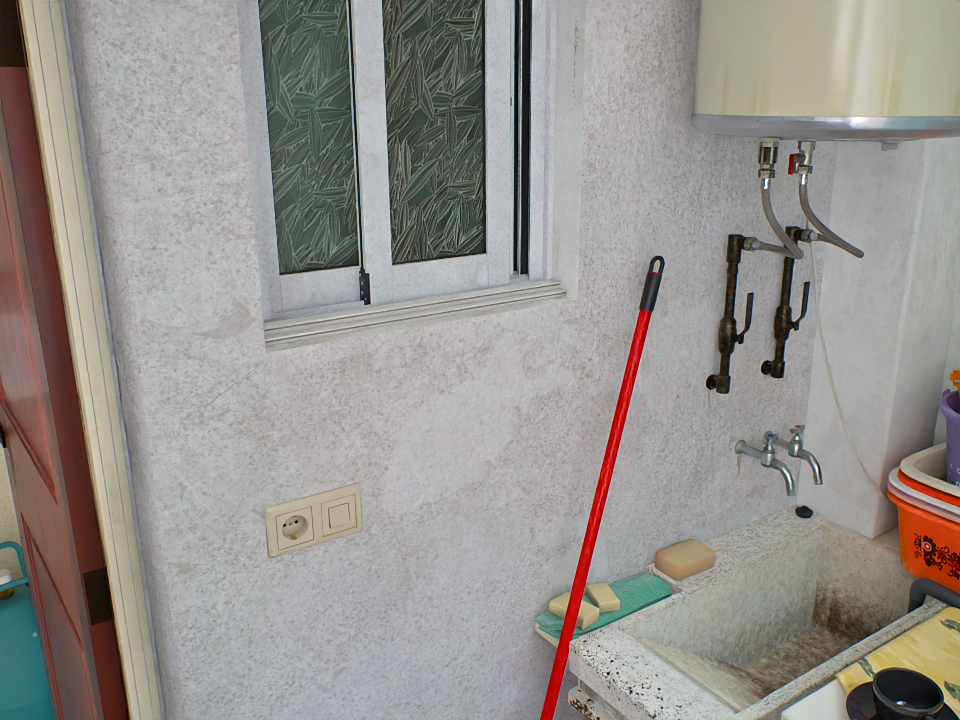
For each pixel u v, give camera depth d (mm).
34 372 1316
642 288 1568
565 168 1452
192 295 1110
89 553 1271
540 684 1679
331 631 1366
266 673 1317
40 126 1042
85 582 1278
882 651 1376
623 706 1429
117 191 1031
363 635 1404
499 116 1408
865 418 1842
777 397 1886
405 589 1430
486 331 1392
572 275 1485
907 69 1146
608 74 1402
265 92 1219
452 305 1397
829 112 1179
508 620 1585
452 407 1391
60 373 1187
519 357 1444
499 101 1401
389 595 1414
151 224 1060
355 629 1392
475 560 1502
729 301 1658
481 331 1386
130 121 1018
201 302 1119
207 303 1124
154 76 1021
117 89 1002
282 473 1247
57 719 2050
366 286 1348
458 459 1425
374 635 1417
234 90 1076
